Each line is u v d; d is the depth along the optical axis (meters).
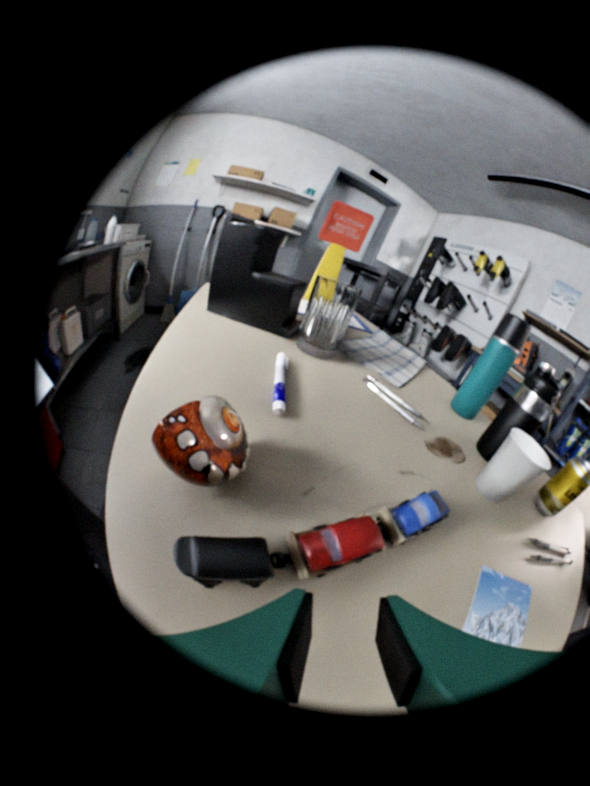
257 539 0.074
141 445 0.092
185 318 0.282
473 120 0.394
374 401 0.328
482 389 0.381
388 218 2.150
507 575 0.116
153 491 0.075
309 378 0.306
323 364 0.364
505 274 1.417
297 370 0.311
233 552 0.059
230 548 0.060
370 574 0.107
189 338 0.243
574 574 0.094
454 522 0.175
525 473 0.181
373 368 0.431
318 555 0.083
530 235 1.385
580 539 0.163
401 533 0.120
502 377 0.366
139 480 0.071
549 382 0.247
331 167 1.357
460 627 0.066
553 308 1.346
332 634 0.054
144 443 0.095
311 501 0.147
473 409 0.401
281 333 0.382
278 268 1.903
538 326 1.479
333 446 0.213
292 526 0.121
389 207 2.136
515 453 0.195
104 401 0.424
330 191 1.723
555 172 0.438
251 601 0.057
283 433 0.197
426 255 2.366
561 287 1.243
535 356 1.363
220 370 0.226
